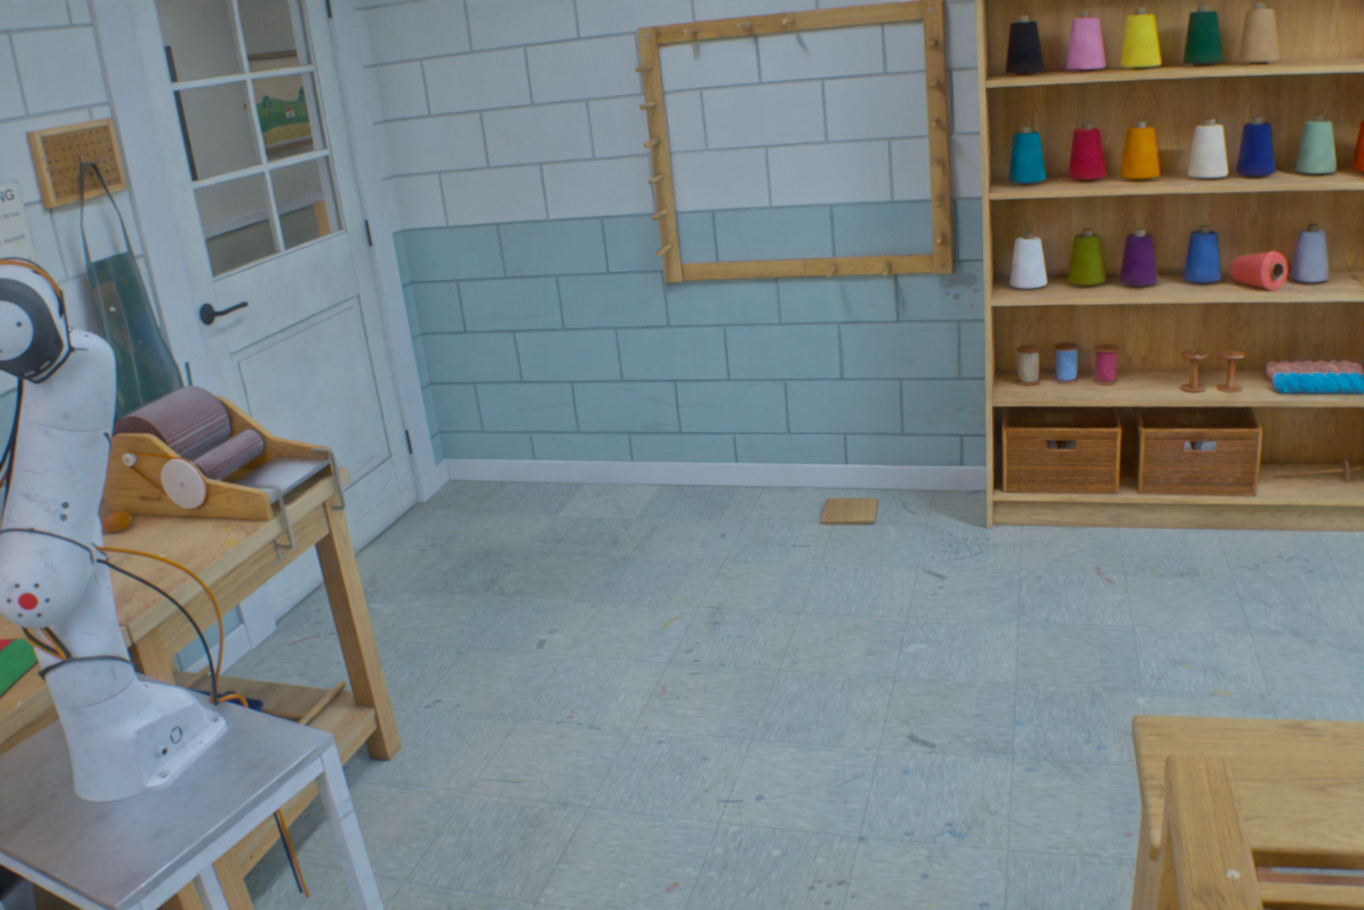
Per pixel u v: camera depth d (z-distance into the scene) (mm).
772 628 3101
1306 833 1353
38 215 2516
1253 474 3253
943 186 3449
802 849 2246
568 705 2840
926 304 3648
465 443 4362
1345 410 3353
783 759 2539
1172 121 3205
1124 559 3244
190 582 1992
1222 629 2825
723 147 3649
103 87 2695
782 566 3447
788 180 3628
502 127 3840
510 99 3794
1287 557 3133
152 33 2853
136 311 2765
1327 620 2795
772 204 3672
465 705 2884
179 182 2980
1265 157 2993
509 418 4262
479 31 3735
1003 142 3370
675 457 4120
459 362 4235
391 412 4050
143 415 2276
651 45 3545
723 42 3522
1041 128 3323
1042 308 3521
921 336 3692
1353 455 3394
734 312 3849
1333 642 2697
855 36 3401
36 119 2496
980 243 3525
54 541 1263
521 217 3944
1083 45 3047
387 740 2664
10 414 2451
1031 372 3458
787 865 2206
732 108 3593
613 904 2150
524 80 3755
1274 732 1555
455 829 2411
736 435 4017
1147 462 3333
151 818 1356
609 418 4139
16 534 1253
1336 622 2780
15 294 1153
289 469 2382
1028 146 3178
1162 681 2645
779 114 3557
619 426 4139
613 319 3988
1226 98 3136
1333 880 1909
